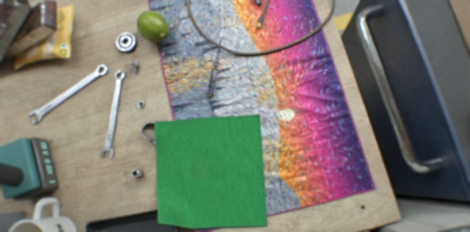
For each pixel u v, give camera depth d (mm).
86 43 711
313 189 607
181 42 687
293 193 609
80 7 730
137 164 650
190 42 685
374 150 611
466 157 536
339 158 613
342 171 608
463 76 561
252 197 612
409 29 582
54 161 669
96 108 681
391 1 616
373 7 657
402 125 608
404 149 603
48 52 670
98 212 640
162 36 648
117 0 723
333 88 638
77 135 674
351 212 595
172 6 705
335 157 614
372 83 811
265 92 650
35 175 598
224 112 650
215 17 690
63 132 678
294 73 651
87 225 610
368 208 593
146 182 642
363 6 743
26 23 651
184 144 644
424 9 590
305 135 627
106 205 641
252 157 626
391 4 619
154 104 670
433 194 647
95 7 726
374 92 813
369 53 644
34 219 563
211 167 630
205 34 677
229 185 621
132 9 715
